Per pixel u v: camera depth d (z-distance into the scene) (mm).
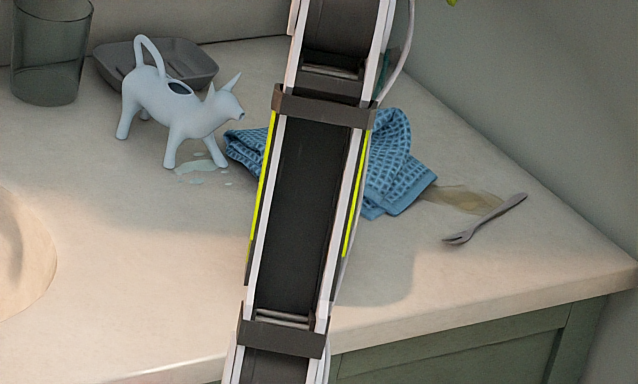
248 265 1302
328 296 1307
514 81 1919
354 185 1287
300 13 1241
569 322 1818
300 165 1315
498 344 1792
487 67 1952
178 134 1767
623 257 1789
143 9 1951
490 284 1707
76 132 1813
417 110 1976
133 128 1839
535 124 1902
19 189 1708
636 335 1829
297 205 1322
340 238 1297
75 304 1568
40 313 1548
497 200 1841
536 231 1803
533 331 1796
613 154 1812
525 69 1901
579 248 1789
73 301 1571
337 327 1606
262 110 1916
